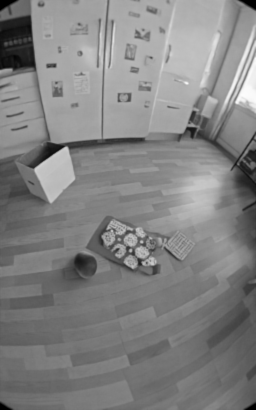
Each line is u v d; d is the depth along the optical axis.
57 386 0.301
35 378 0.300
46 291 0.597
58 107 1.037
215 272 0.762
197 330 0.541
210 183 1.354
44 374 0.327
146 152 1.558
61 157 0.876
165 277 0.730
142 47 0.780
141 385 0.355
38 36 0.494
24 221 0.830
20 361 0.335
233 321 0.557
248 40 0.781
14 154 1.297
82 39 0.627
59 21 0.455
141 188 1.159
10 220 0.814
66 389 0.301
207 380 0.350
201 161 1.635
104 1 0.403
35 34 0.472
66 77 0.847
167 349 0.480
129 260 0.759
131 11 0.501
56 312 0.541
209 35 0.703
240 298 0.647
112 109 1.228
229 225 1.022
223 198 1.231
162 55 0.861
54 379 0.322
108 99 1.131
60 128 1.212
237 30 0.802
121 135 1.511
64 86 0.904
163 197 1.125
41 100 0.966
